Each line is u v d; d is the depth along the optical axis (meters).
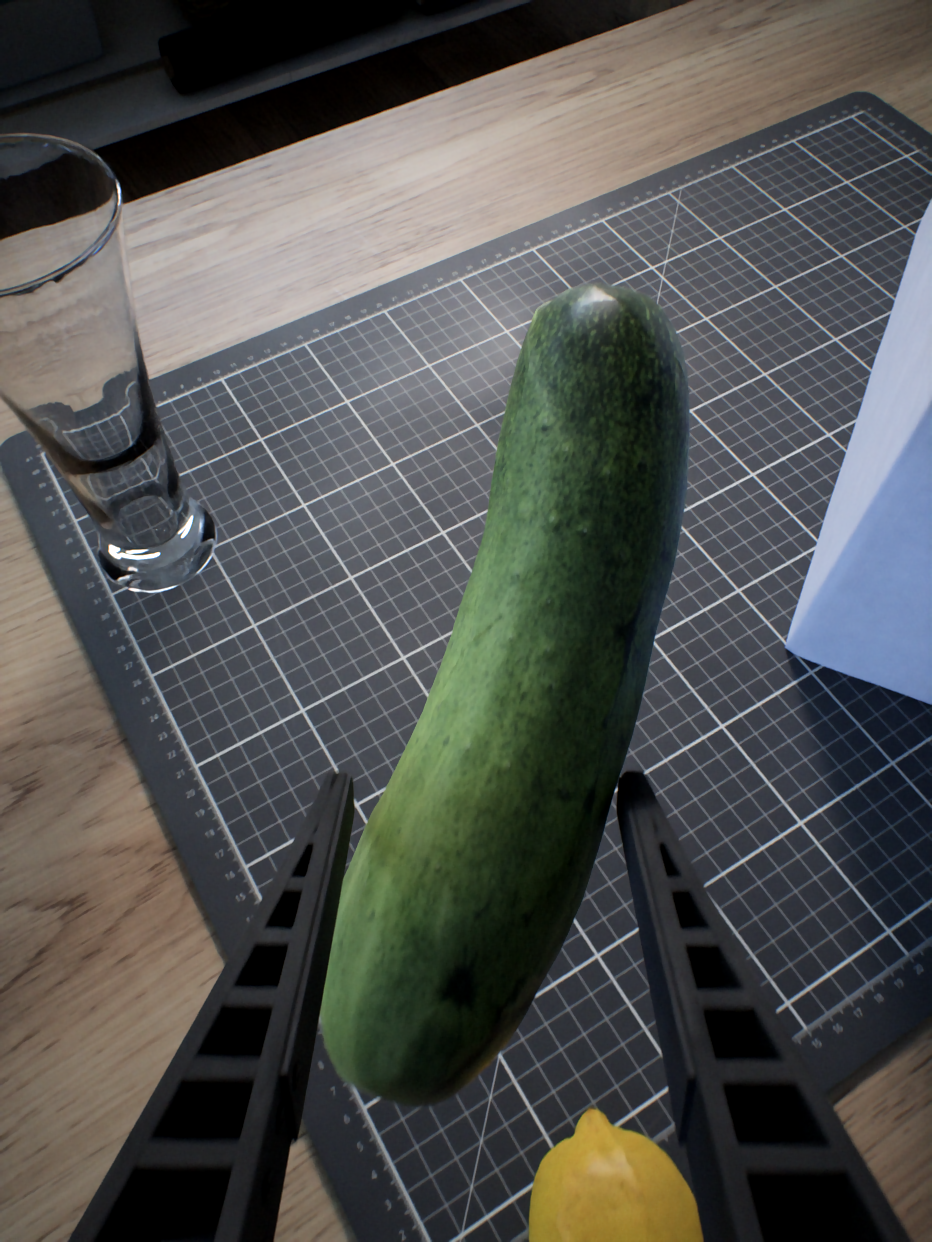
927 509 0.317
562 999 0.346
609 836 0.376
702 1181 0.120
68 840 0.381
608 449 0.177
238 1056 0.140
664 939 0.146
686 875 0.158
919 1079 0.334
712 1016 0.134
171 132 2.130
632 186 0.581
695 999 0.134
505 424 0.193
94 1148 0.326
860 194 0.575
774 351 0.509
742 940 0.355
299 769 0.392
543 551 0.177
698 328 0.519
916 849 0.372
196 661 0.418
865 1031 0.339
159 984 0.353
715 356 0.508
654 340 0.183
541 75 0.648
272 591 0.436
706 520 0.453
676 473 0.185
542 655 0.175
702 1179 0.120
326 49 1.967
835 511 0.420
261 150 2.093
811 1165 0.112
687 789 0.386
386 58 2.270
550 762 0.172
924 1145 0.324
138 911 0.367
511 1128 0.325
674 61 0.655
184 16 2.024
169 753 0.396
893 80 0.640
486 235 0.565
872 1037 0.338
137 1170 0.114
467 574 0.439
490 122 0.622
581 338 0.182
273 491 0.465
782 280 0.537
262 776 0.391
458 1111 0.328
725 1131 0.116
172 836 0.378
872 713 0.402
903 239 0.554
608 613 0.177
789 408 0.489
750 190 0.578
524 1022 0.342
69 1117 0.331
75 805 0.389
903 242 0.552
